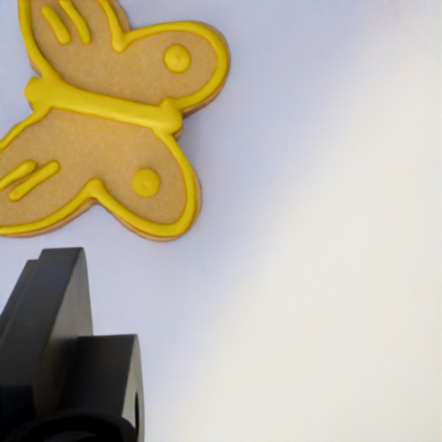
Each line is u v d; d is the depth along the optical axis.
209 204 0.287
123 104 0.275
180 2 0.293
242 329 0.284
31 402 0.090
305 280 0.287
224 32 0.294
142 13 0.292
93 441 0.087
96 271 0.281
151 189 0.273
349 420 0.284
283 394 0.283
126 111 0.275
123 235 0.283
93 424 0.089
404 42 0.299
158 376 0.280
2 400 0.090
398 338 0.288
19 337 0.100
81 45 0.278
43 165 0.273
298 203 0.290
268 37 0.295
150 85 0.279
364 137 0.294
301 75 0.295
